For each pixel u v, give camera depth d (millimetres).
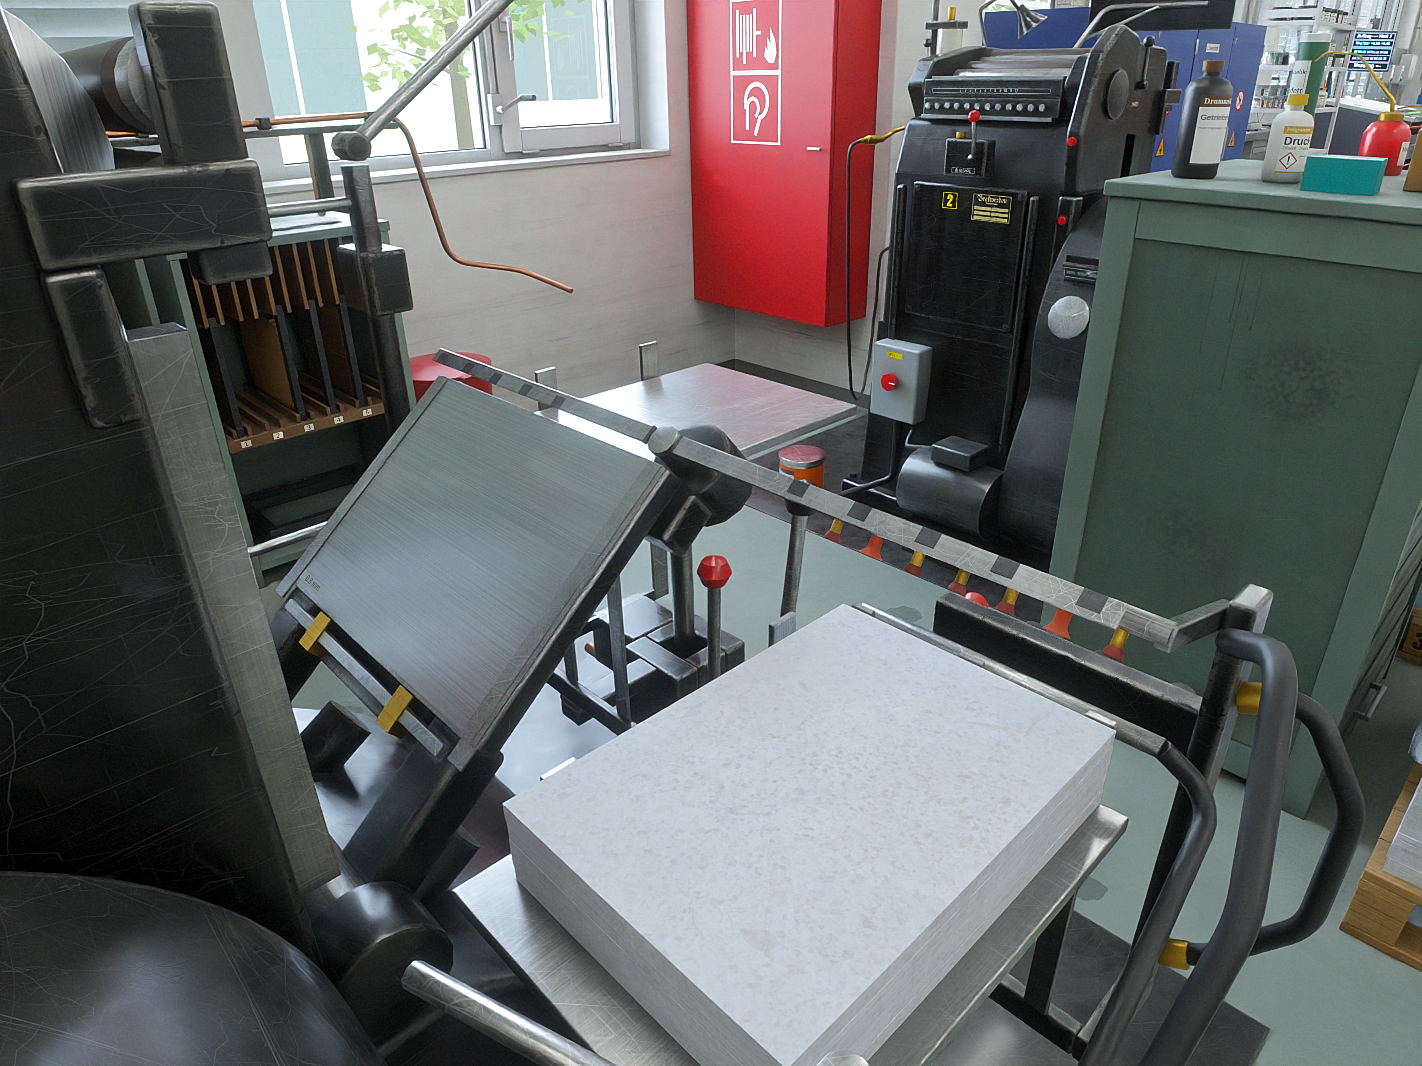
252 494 2690
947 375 2560
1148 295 1527
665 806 582
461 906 600
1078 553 1779
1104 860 1544
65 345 404
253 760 552
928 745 631
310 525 2535
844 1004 454
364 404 2491
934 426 2632
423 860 757
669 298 3748
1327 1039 1237
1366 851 1543
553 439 893
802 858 541
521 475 889
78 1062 343
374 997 653
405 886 718
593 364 3581
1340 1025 1255
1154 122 2414
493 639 793
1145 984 556
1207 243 1430
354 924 654
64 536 442
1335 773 632
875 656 729
